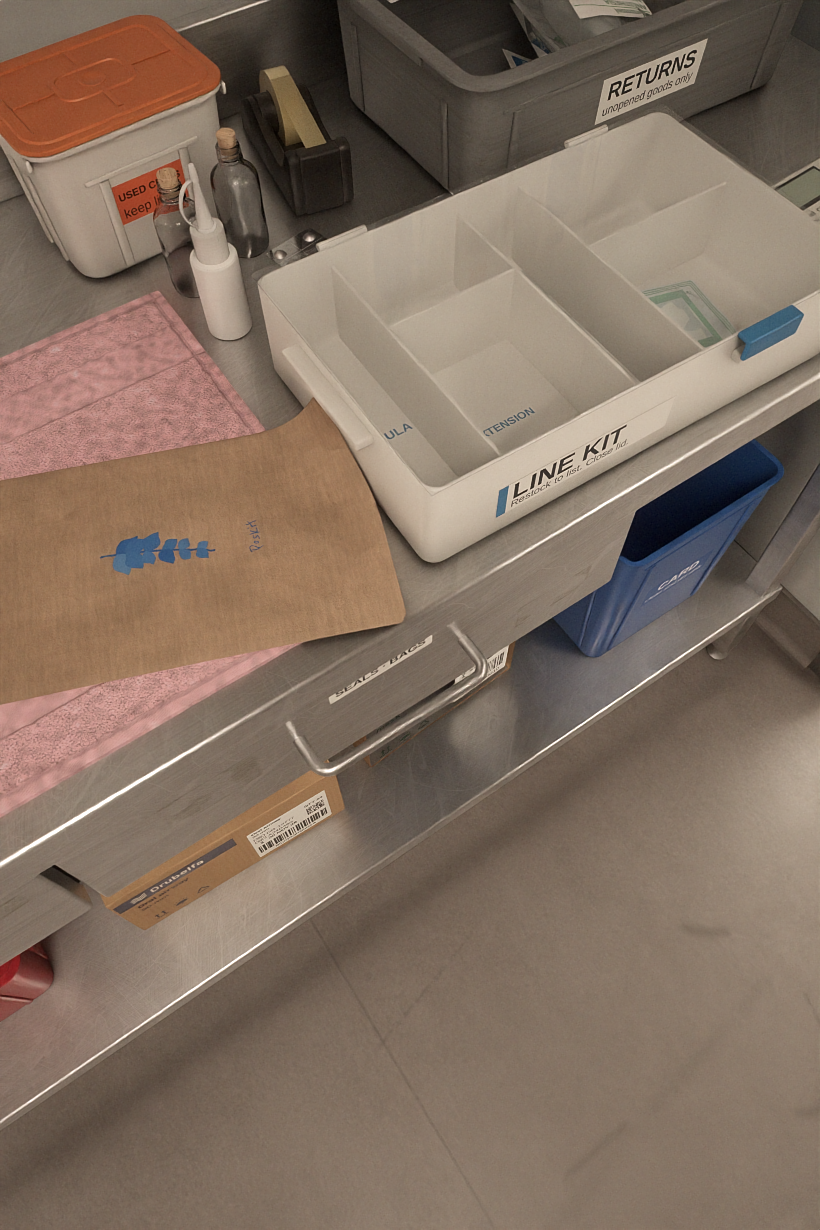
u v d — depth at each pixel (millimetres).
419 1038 1252
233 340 696
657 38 733
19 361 680
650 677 1278
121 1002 1063
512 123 714
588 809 1418
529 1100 1212
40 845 498
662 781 1441
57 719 528
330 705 622
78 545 591
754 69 837
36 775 511
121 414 651
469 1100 1213
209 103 672
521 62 852
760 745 1471
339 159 740
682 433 644
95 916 1113
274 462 626
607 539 700
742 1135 1190
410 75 737
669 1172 1169
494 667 1232
